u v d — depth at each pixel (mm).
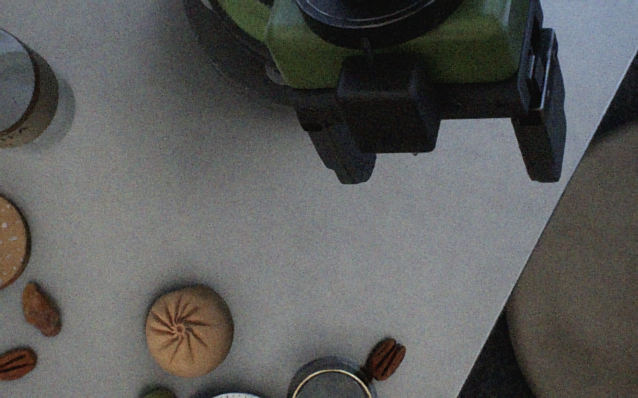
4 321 919
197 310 883
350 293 917
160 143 925
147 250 921
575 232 1814
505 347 1887
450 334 915
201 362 886
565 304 1807
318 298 917
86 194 923
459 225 919
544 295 1813
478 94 517
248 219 921
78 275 920
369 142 520
